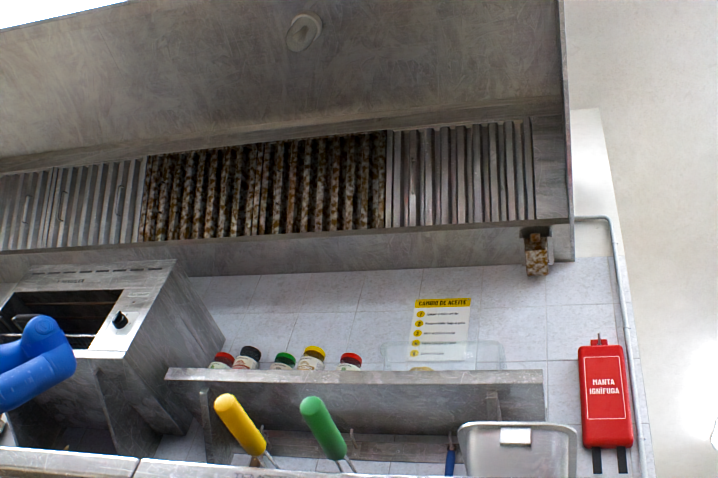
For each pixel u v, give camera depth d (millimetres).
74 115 2355
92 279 1731
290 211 2145
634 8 2291
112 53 2141
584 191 2208
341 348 1866
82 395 1632
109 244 2231
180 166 2301
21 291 1759
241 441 798
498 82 2050
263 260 2136
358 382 1462
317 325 1955
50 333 1344
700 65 2407
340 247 2044
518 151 2043
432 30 1953
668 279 3230
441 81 2074
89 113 2340
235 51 2085
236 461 1624
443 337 1821
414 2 1896
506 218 1997
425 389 1440
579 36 2400
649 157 2736
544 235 1898
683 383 3828
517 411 1458
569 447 809
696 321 3424
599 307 1800
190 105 2261
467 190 2049
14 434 1626
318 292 2068
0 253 2339
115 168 2384
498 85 2058
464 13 1901
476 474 762
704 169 2738
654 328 3505
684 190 2831
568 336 1744
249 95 2202
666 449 4394
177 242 2156
